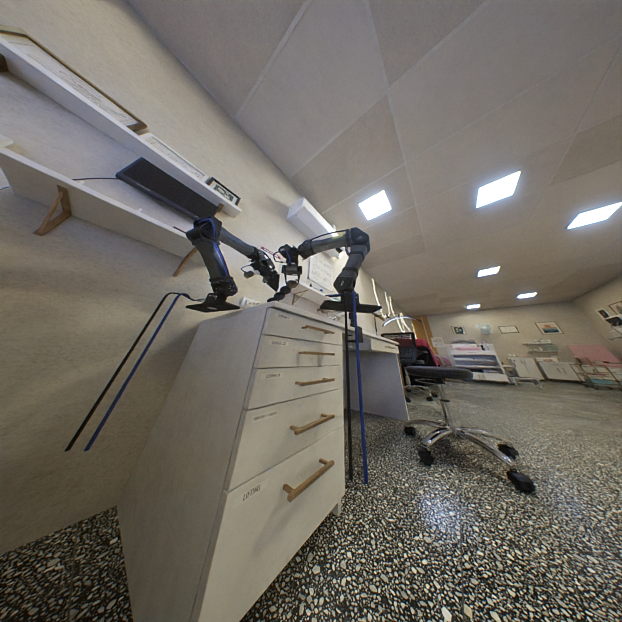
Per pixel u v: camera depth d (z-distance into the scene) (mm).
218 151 1134
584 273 3450
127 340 574
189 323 729
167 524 320
